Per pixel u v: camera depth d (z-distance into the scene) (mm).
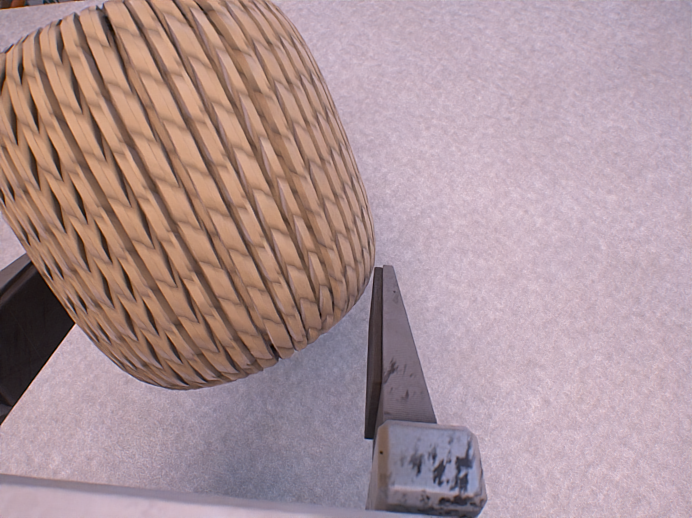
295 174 78
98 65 63
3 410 93
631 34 312
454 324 237
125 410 230
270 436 220
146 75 64
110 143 65
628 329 230
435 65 312
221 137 71
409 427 63
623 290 238
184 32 67
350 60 319
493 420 217
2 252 273
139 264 71
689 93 288
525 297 240
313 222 81
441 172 276
